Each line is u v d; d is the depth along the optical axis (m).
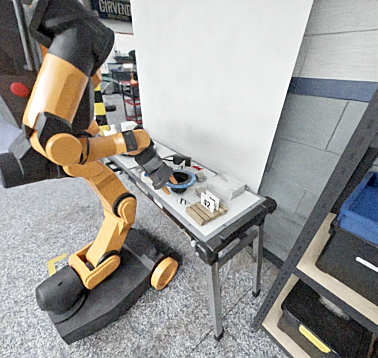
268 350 0.942
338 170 0.473
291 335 0.887
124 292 1.008
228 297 1.153
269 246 1.326
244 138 0.943
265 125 0.835
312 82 0.819
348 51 0.703
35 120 0.407
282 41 0.679
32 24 0.378
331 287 0.611
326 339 0.724
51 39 0.410
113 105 6.115
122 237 1.061
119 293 1.004
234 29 0.799
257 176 0.959
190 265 1.332
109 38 0.440
